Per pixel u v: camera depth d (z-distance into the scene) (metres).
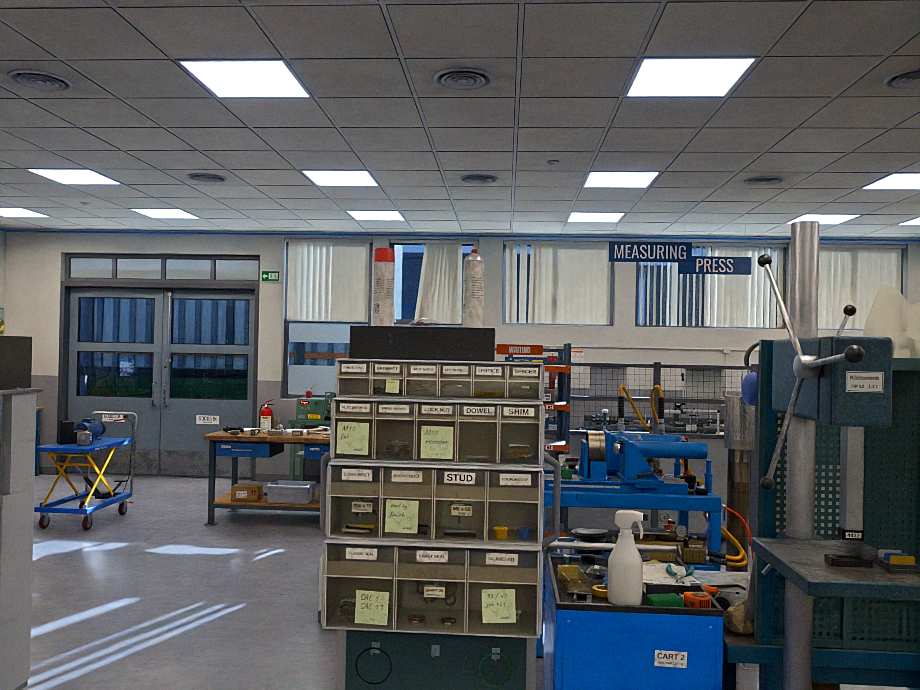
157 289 9.934
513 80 4.168
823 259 9.321
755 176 6.266
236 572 5.761
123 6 3.360
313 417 9.161
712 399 6.923
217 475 9.873
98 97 4.606
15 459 2.499
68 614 4.795
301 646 4.356
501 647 2.254
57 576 5.572
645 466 4.295
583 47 3.701
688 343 9.370
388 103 4.600
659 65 3.897
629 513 2.222
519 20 3.422
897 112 4.578
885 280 9.272
